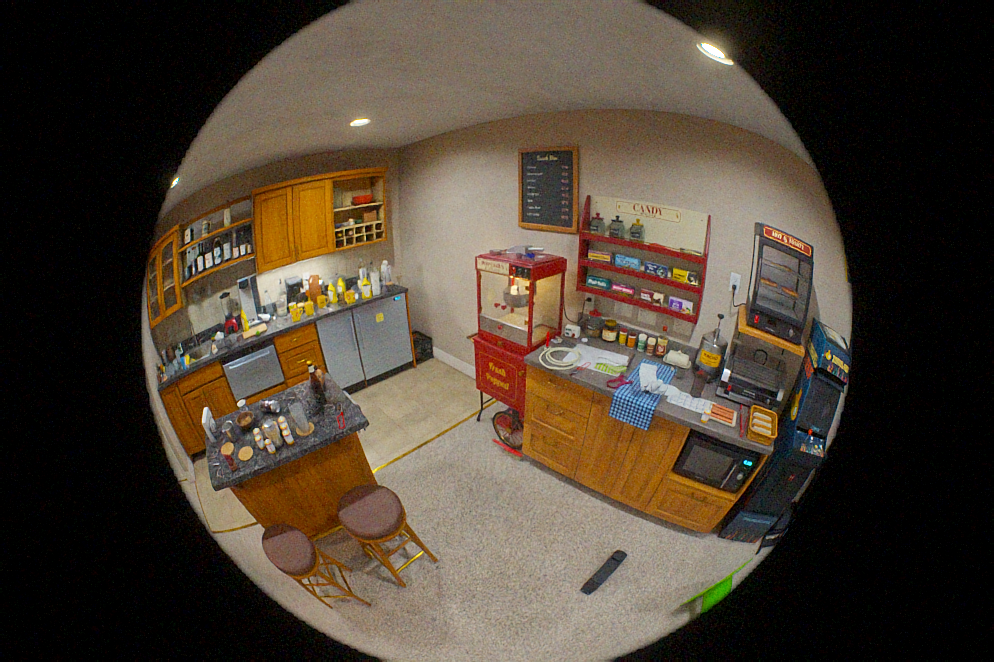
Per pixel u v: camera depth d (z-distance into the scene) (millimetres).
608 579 1185
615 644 605
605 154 1693
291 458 1007
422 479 2029
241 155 1305
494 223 2512
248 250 2068
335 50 540
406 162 3071
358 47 588
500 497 1900
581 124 1710
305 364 2466
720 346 1382
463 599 1127
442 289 3244
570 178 1917
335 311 2570
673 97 1001
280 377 2270
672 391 1427
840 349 552
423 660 548
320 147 2160
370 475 1623
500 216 2447
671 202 1520
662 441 1370
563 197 2006
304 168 2376
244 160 1480
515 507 1815
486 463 2206
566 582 1221
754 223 1165
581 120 1696
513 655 678
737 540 1041
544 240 2243
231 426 951
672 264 1639
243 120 728
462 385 3175
